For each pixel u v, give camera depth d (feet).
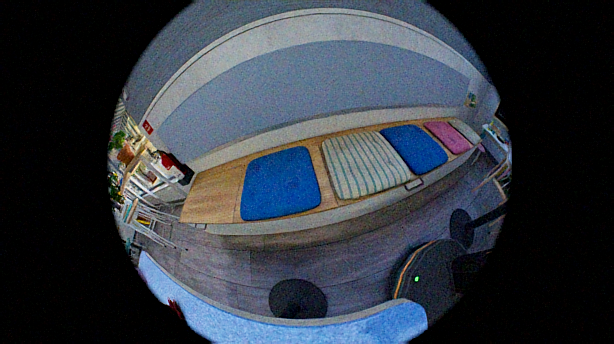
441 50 0.775
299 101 1.684
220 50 0.900
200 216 1.548
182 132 1.489
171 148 1.608
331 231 2.414
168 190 2.973
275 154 2.022
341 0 0.566
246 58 1.142
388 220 2.244
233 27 0.702
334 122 2.180
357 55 1.199
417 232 1.806
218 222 1.442
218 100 1.366
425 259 0.934
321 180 1.665
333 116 2.075
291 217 1.416
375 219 2.353
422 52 1.013
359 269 1.715
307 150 2.029
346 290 1.462
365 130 2.248
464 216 1.320
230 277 1.779
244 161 2.314
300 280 1.732
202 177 2.290
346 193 1.348
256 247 2.365
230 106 1.498
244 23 0.710
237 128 1.800
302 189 1.466
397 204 2.421
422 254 1.018
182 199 3.667
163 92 0.858
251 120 1.760
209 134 1.724
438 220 1.733
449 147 1.392
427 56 0.970
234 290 1.535
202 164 2.315
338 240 2.245
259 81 1.347
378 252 1.847
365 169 1.468
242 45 0.966
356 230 2.303
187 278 1.447
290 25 0.886
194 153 1.902
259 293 1.549
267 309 1.264
